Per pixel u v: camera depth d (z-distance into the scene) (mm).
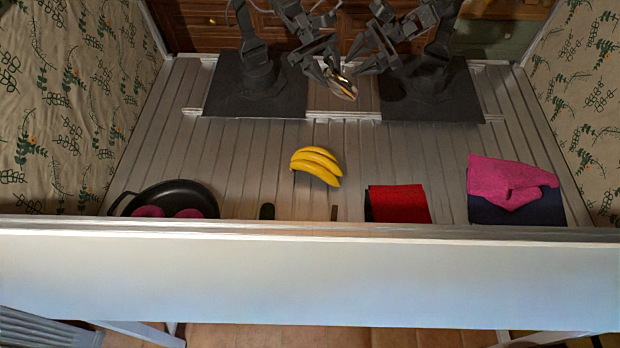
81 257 462
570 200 1090
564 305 640
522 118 1284
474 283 530
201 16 1802
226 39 1911
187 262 471
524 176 1076
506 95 1351
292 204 1078
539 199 1086
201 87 1355
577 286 533
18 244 425
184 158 1168
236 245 413
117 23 1125
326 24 762
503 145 1211
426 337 1678
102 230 401
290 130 1237
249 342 1656
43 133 841
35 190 822
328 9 1752
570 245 398
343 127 1264
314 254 435
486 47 1843
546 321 773
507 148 1204
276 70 1364
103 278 547
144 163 1149
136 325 1194
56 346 1375
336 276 513
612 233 408
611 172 989
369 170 1145
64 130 908
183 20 1830
